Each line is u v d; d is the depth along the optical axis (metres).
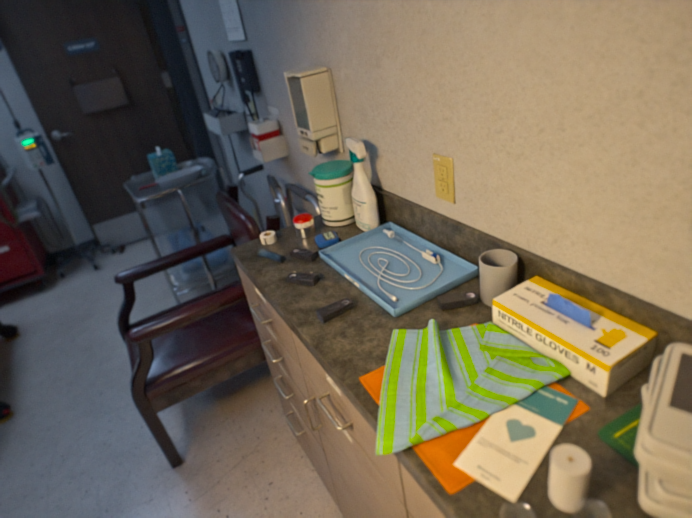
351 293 1.119
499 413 0.739
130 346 1.960
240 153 2.742
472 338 0.904
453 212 1.141
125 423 2.140
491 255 0.993
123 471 1.903
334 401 0.997
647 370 0.767
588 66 0.708
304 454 1.822
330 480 1.426
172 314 1.643
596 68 0.698
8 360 2.764
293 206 2.149
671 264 0.708
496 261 1.000
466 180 1.054
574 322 0.802
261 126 1.924
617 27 0.651
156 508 1.727
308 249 1.319
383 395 0.816
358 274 1.184
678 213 0.671
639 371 0.767
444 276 1.108
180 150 3.906
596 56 0.691
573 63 0.727
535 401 0.747
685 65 0.595
